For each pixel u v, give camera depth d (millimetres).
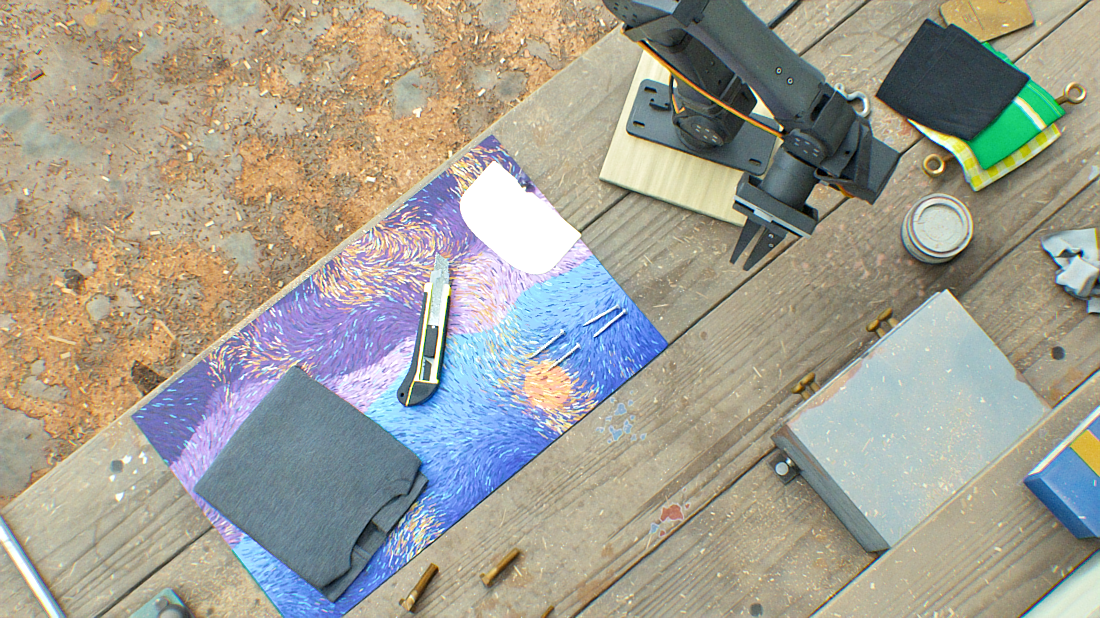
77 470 1960
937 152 2036
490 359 1984
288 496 1932
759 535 1945
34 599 1931
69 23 2975
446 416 1970
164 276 2885
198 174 2920
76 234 2899
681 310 1997
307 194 2913
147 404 1974
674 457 1963
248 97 2948
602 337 1990
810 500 1952
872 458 1816
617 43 2063
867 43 2063
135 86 2952
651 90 2038
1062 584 1132
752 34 1671
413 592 1918
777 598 1930
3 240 2897
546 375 1981
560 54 2963
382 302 1998
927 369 1835
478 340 1988
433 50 2965
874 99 2049
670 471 1960
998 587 1139
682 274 2006
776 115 1741
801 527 1946
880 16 2070
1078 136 2040
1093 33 2066
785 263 2009
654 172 2019
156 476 1958
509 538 1945
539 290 2000
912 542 1145
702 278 2005
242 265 2888
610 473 1960
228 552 1941
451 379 1980
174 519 1949
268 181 2918
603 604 1929
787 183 1824
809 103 1711
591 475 1959
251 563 1937
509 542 1944
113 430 1969
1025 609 1136
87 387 2847
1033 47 2082
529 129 2041
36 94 2949
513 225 2015
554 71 2957
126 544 1943
